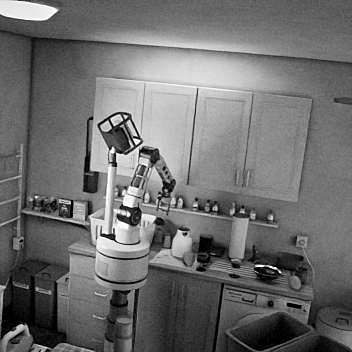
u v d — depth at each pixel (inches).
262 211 143.99
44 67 156.20
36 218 166.43
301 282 126.39
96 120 140.48
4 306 161.76
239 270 132.02
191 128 133.00
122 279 112.20
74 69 153.36
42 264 164.25
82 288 138.44
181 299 130.27
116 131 113.58
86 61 151.77
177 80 144.66
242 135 129.41
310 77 133.94
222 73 140.60
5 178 152.27
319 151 136.55
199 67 142.18
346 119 133.08
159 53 144.83
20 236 161.72
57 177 161.44
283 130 126.18
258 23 78.36
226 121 129.99
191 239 137.01
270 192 129.81
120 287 112.56
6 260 159.32
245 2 61.41
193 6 68.62
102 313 137.96
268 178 129.35
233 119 129.38
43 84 157.29
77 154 157.95
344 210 137.25
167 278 130.40
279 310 123.09
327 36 84.32
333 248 139.87
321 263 141.56
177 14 77.85
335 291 141.73
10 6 73.27
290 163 127.07
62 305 153.17
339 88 132.26
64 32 128.88
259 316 123.89
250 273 130.56
